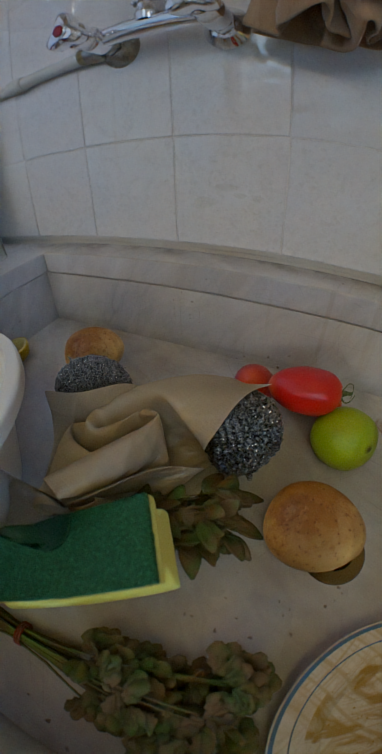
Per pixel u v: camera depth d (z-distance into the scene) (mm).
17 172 461
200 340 449
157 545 172
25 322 490
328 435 265
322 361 377
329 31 147
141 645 164
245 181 336
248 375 311
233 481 248
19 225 541
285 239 360
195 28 225
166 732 105
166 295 426
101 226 467
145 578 152
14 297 454
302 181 305
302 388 269
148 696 127
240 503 234
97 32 213
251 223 367
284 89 244
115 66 284
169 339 475
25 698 134
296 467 296
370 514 245
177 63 264
